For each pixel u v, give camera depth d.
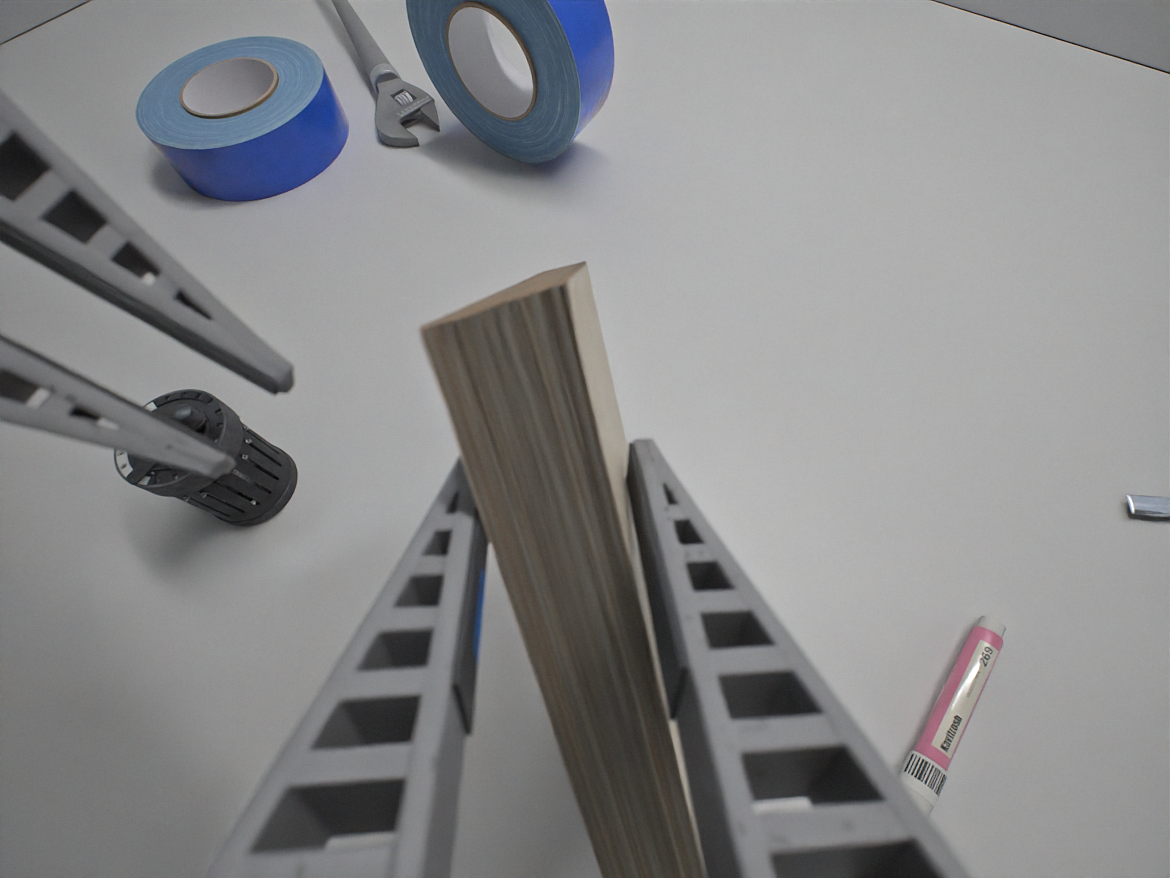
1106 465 0.303
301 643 0.278
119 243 0.083
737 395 0.333
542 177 0.428
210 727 0.263
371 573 0.293
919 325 0.350
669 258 0.385
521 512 0.087
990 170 0.410
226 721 0.264
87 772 0.256
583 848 0.235
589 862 0.233
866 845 0.053
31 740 0.264
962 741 0.247
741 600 0.076
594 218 0.405
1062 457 0.306
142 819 0.247
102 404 0.080
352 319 0.372
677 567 0.080
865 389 0.331
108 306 0.387
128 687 0.272
